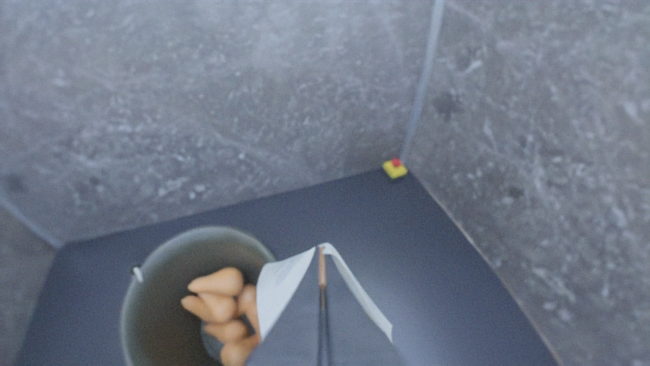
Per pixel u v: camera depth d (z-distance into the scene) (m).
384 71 0.601
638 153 0.163
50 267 0.455
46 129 0.322
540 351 0.324
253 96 0.525
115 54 0.322
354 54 0.536
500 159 0.467
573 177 0.290
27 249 0.384
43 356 0.250
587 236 0.265
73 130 0.364
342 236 0.651
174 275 0.375
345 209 0.731
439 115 0.648
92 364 0.291
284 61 0.491
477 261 0.556
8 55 0.185
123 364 0.317
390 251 0.607
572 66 0.242
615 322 0.184
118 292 0.457
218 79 0.462
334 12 0.444
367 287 0.527
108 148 0.441
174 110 0.465
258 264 0.391
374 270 0.563
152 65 0.376
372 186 0.813
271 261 0.350
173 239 0.370
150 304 0.305
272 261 0.349
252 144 0.619
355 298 0.094
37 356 0.242
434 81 0.624
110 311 0.409
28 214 0.404
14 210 0.356
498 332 0.391
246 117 0.556
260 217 0.704
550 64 0.283
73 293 0.415
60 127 0.341
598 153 0.233
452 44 0.507
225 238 0.397
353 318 0.080
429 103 0.676
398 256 0.593
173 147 0.526
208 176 0.634
